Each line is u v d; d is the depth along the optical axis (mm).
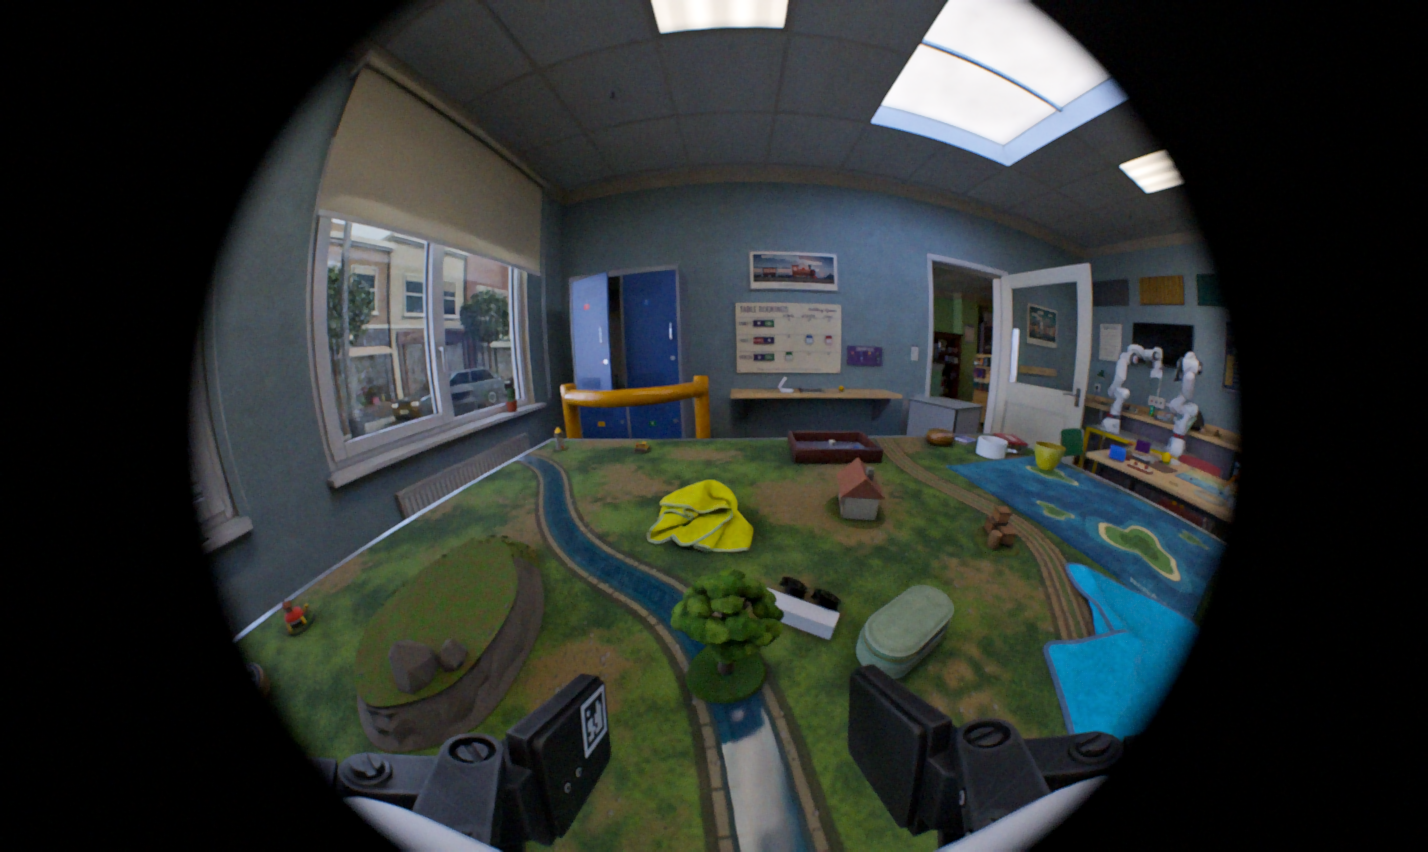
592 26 564
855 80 888
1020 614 220
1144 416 1139
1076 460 2056
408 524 431
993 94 705
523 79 758
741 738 170
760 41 724
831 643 259
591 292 1789
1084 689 95
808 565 392
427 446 1031
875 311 2205
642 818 102
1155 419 1015
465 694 152
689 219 2120
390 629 172
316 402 552
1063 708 94
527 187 1494
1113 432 1246
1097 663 105
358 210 499
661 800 117
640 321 1910
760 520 520
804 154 1674
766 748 159
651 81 977
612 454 894
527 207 1548
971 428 1728
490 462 1507
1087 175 748
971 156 1209
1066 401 1488
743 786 129
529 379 2003
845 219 2034
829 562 393
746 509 561
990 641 204
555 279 2204
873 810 93
